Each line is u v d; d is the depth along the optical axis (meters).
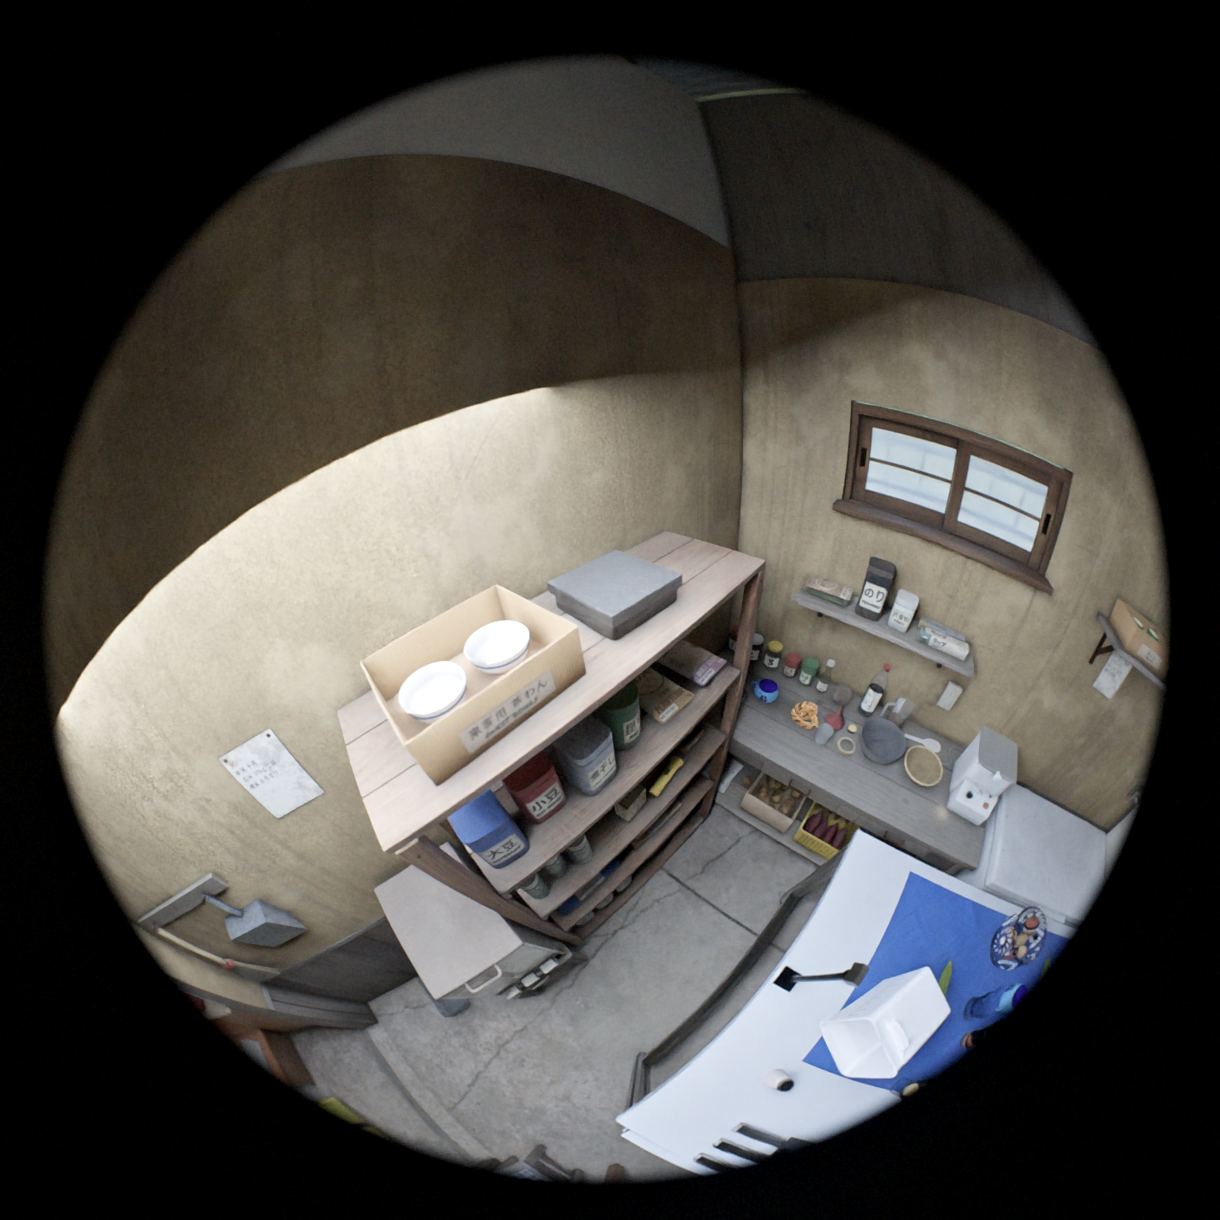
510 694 0.474
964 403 0.571
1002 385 0.430
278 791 0.478
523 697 0.495
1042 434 0.386
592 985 1.046
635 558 0.788
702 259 0.737
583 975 1.091
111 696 0.168
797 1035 0.358
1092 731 0.389
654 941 1.216
